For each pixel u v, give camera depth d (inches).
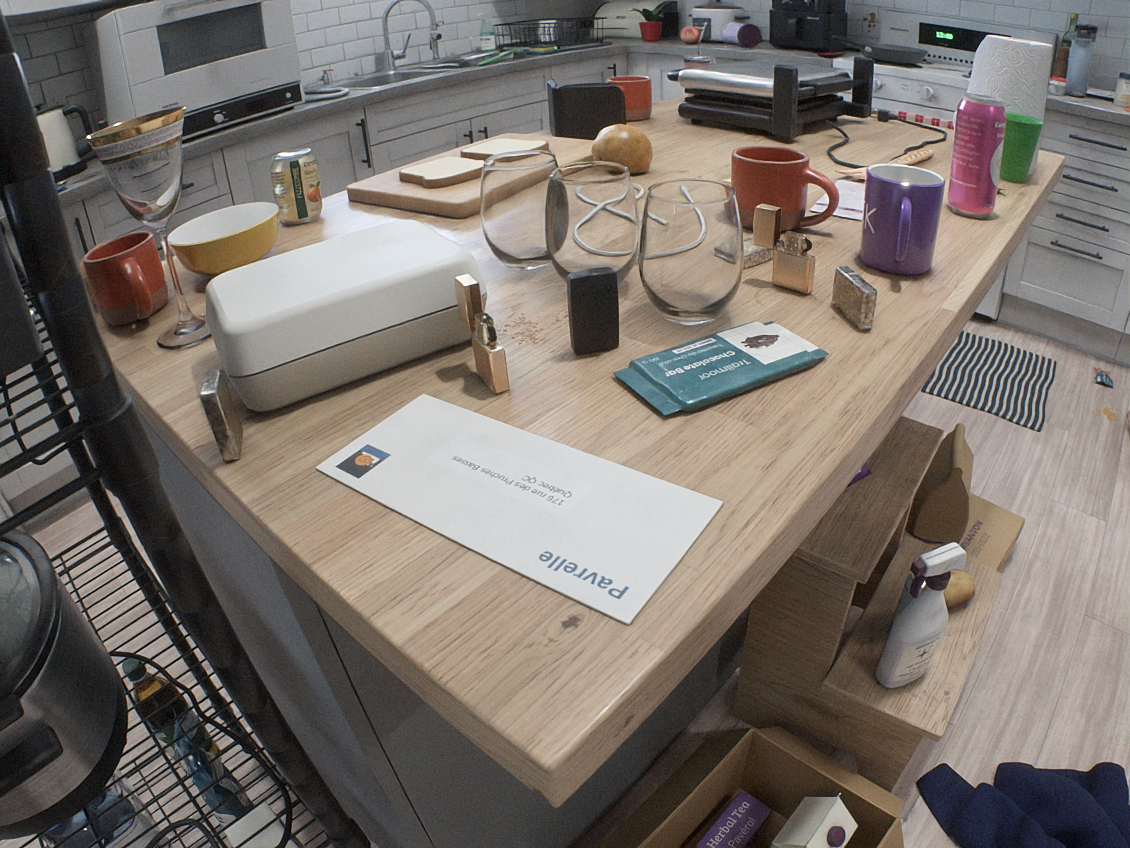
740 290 25.71
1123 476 67.14
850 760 45.54
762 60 54.62
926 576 34.31
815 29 100.63
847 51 107.85
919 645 37.13
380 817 30.87
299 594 19.02
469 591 14.41
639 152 38.56
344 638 20.89
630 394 20.26
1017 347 92.36
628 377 20.67
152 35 62.82
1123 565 56.56
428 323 21.96
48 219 9.66
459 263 21.91
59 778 19.63
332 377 21.08
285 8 73.28
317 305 19.95
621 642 13.10
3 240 11.56
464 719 12.59
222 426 18.05
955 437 57.48
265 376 19.65
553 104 46.73
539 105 108.92
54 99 72.39
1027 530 62.43
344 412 20.43
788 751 38.97
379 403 20.72
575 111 46.35
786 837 34.29
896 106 91.33
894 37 103.40
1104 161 75.13
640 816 39.06
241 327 19.05
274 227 31.01
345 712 21.94
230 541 21.13
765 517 15.67
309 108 79.28
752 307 24.49
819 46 101.77
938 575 35.16
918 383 21.73
